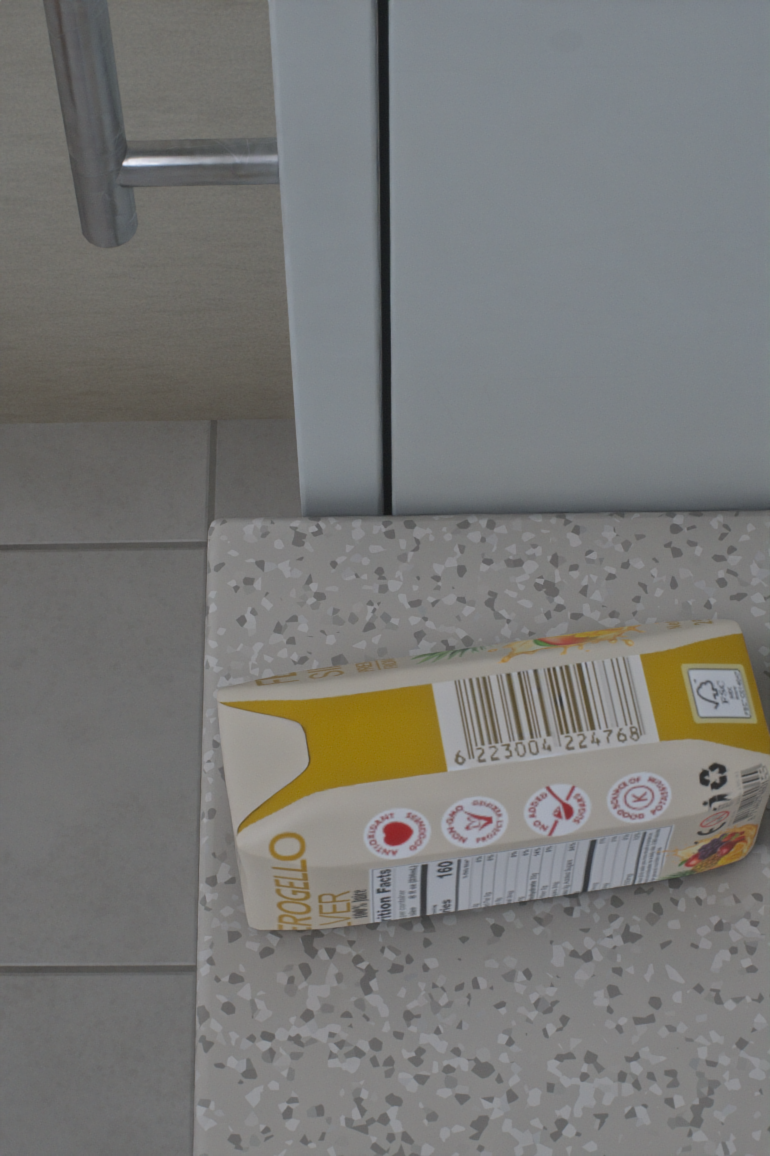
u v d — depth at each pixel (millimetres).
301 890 438
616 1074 447
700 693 437
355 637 497
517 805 429
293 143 417
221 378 1579
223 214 1433
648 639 443
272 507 1583
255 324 1529
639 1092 445
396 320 459
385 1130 441
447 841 429
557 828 431
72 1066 1380
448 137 413
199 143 470
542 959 459
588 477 507
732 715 437
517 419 488
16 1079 1375
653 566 505
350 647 495
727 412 487
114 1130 1359
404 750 430
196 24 1292
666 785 431
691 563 506
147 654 1525
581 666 439
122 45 1305
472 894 448
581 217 433
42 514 1581
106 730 1496
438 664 441
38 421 1617
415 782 427
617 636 447
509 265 444
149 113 1354
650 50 395
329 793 426
